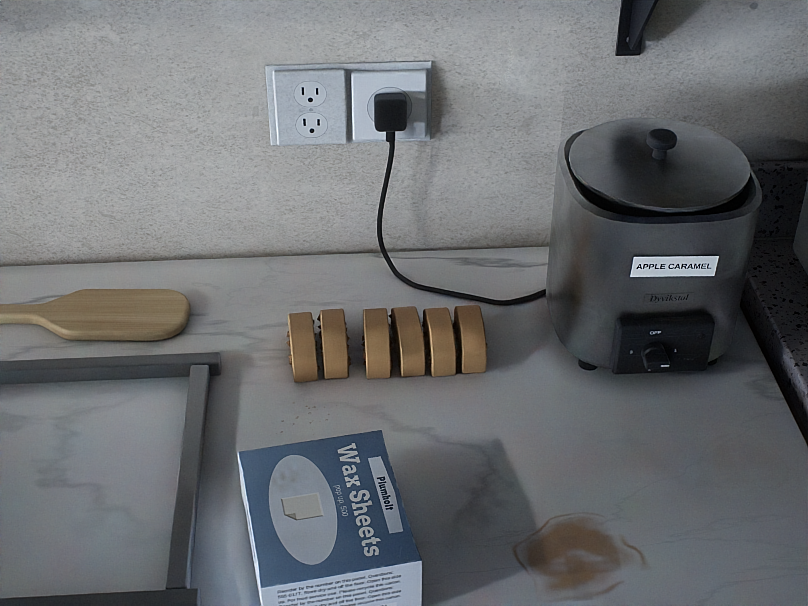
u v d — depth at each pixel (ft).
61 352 4.329
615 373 4.117
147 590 3.463
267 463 3.575
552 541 3.610
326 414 4.064
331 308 4.538
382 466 3.565
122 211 4.676
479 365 4.208
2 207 4.631
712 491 3.777
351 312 4.518
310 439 3.967
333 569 3.251
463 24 4.305
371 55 4.353
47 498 3.753
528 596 3.446
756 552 3.577
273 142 4.524
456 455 3.906
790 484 3.802
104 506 3.726
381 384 4.188
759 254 4.766
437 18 4.285
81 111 4.411
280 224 4.758
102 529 3.650
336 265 4.763
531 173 4.693
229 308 4.538
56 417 4.051
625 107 4.546
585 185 3.941
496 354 4.319
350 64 4.356
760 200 3.912
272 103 4.427
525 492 3.774
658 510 3.713
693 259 3.892
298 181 4.647
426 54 4.365
